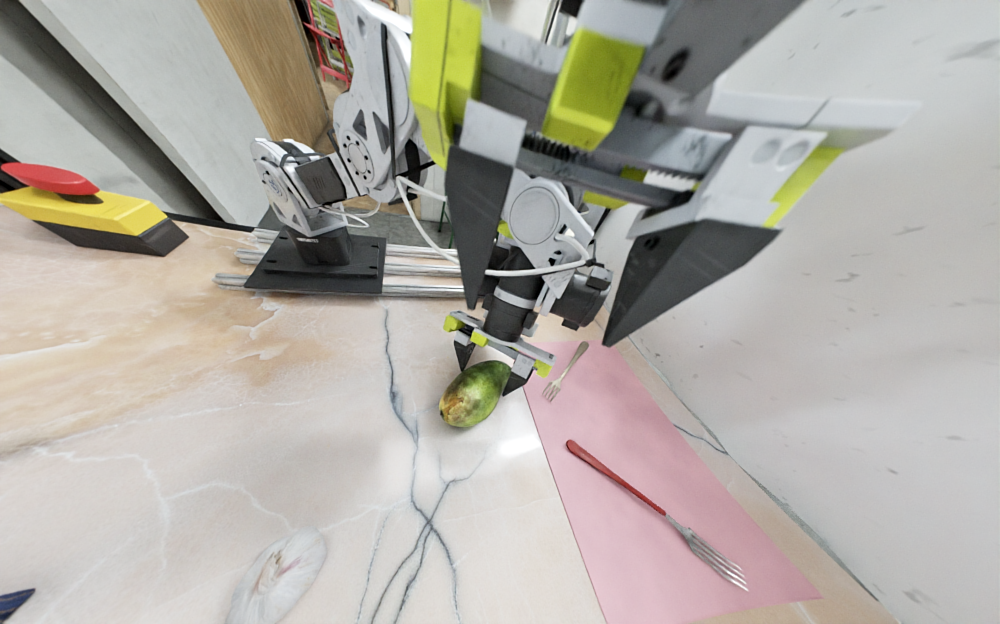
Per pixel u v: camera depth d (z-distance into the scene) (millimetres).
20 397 274
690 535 290
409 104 178
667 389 439
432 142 101
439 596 222
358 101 197
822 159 99
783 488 344
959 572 282
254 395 297
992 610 275
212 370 309
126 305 346
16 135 819
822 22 337
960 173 264
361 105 197
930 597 291
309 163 279
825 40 329
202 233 459
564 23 158
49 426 262
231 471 251
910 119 285
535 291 253
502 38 83
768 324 342
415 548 236
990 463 258
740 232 89
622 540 275
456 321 302
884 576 306
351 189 274
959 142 268
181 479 245
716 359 389
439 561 234
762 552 305
